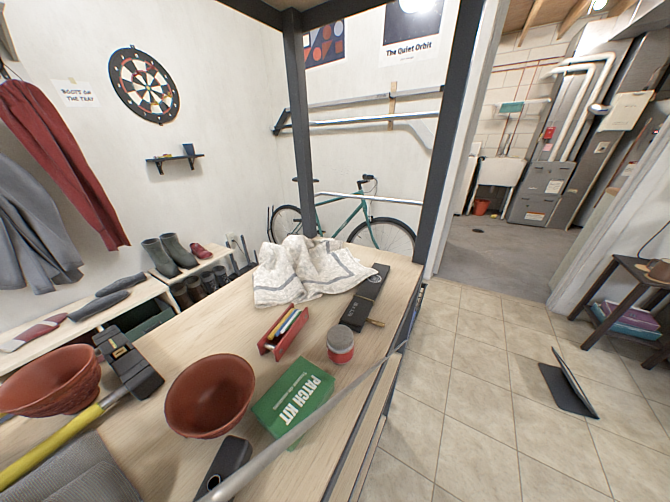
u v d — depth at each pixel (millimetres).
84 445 232
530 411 1042
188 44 1400
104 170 1220
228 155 1844
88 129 1127
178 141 1501
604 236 1270
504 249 2505
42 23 927
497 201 3725
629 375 1163
